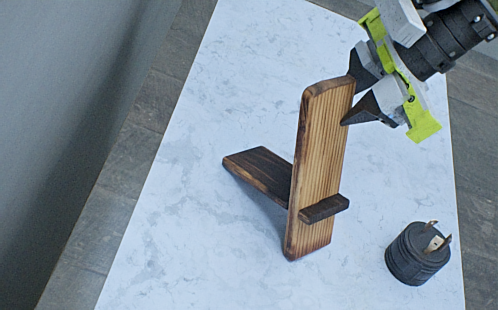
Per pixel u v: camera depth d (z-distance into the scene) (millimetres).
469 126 1094
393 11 588
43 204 1003
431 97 1109
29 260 1076
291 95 973
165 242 718
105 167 757
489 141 1086
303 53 1057
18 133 677
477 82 1201
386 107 641
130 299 657
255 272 735
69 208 1344
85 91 993
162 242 716
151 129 824
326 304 741
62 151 992
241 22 1051
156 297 669
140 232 715
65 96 852
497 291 857
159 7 1611
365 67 690
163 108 857
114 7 966
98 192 731
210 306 685
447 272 846
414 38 583
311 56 1060
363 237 832
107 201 727
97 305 640
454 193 959
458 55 637
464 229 915
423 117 615
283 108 946
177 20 994
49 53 679
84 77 938
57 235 1317
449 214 924
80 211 1582
